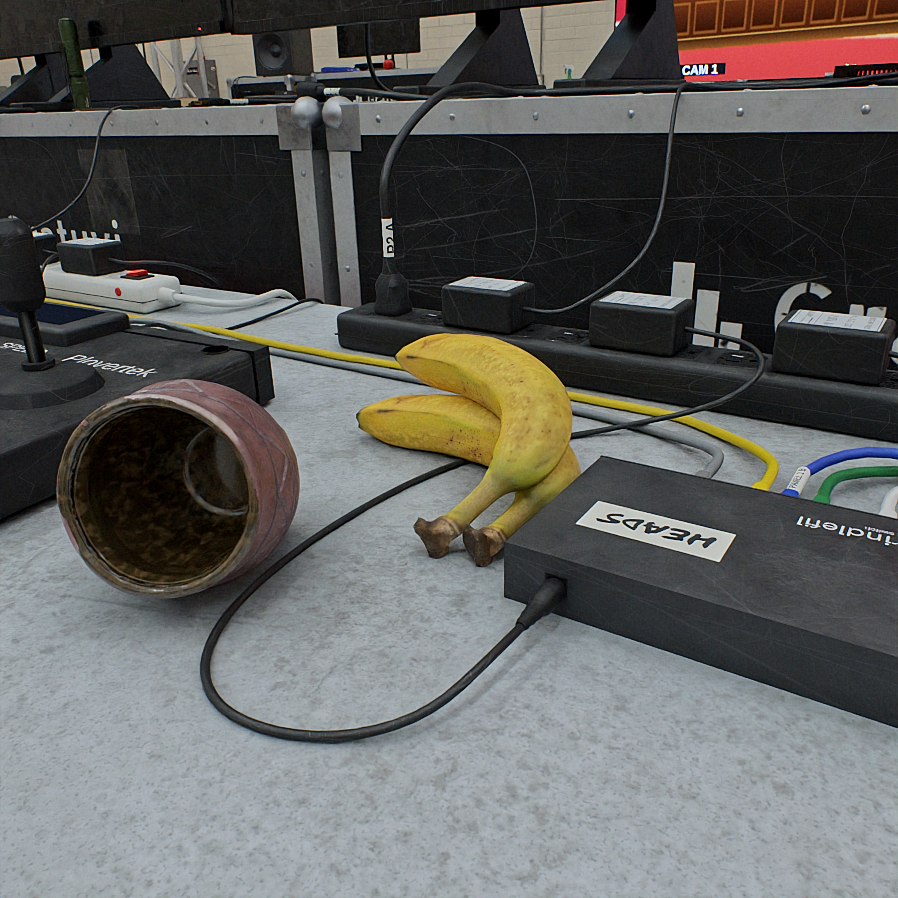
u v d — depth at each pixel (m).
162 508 0.377
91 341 0.572
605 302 0.546
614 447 0.477
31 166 1.154
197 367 0.508
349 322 0.669
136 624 0.327
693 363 0.523
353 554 0.373
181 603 0.340
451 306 0.613
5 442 0.402
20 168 1.171
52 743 0.267
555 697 0.280
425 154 0.793
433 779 0.248
